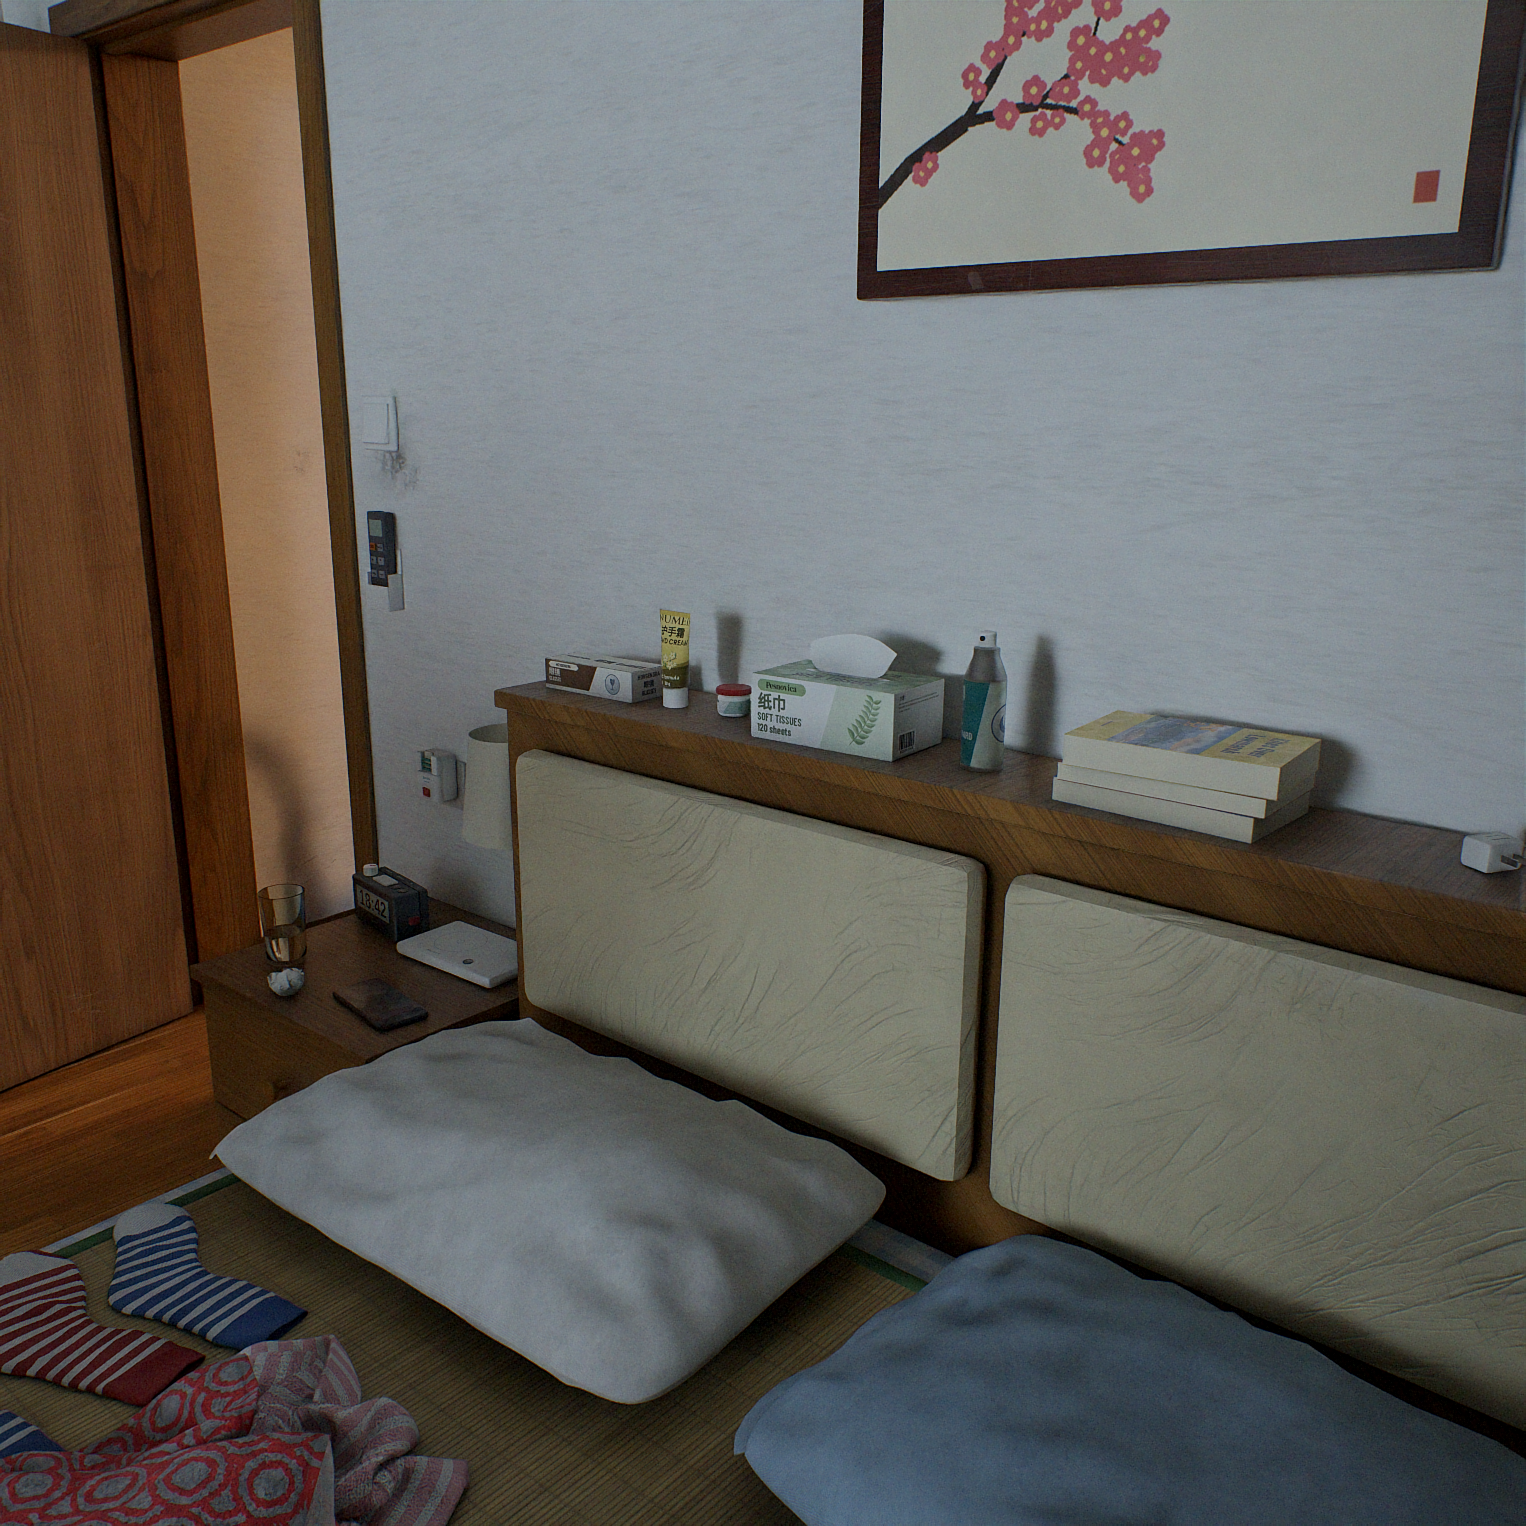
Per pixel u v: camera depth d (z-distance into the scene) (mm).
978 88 1398
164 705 2965
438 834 2323
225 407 3044
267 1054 1967
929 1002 1391
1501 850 1120
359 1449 1074
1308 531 1293
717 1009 1599
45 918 2761
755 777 1552
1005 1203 1382
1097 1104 1284
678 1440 1152
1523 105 1117
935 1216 1504
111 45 2604
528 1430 1162
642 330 1796
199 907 3097
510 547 2055
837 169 1554
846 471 1627
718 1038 1608
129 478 2778
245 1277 1362
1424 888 1091
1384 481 1241
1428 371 1200
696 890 1583
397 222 2080
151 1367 1219
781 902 1499
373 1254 1308
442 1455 1134
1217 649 1373
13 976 2721
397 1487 1081
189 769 3021
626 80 1731
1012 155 1388
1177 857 1220
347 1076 1565
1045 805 1309
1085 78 1324
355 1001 1914
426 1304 1323
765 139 1610
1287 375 1278
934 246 1466
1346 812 1321
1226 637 1364
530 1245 1239
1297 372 1272
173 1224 1432
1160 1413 1025
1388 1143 1110
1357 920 1138
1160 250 1309
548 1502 1086
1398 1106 1099
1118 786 1271
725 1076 1613
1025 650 1516
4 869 2674
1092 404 1409
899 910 1393
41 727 2696
